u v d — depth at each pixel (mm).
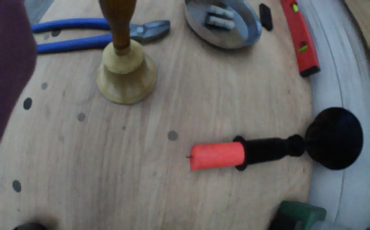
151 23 196
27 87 146
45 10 908
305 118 284
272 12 318
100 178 164
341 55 223
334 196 203
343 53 217
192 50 223
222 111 222
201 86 218
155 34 195
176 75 210
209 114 215
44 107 153
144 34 191
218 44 215
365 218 120
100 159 167
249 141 185
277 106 259
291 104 274
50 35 162
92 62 179
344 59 216
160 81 202
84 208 151
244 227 207
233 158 173
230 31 238
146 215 172
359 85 184
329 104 259
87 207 153
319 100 288
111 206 162
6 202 111
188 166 197
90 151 165
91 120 170
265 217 221
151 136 189
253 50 262
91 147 166
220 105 222
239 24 248
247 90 242
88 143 166
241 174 217
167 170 188
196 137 205
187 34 225
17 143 133
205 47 231
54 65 162
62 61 166
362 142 151
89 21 170
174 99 204
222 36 230
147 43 204
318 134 207
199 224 189
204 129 210
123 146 178
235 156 174
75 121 164
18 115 138
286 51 300
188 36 225
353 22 173
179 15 228
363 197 140
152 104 195
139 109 189
